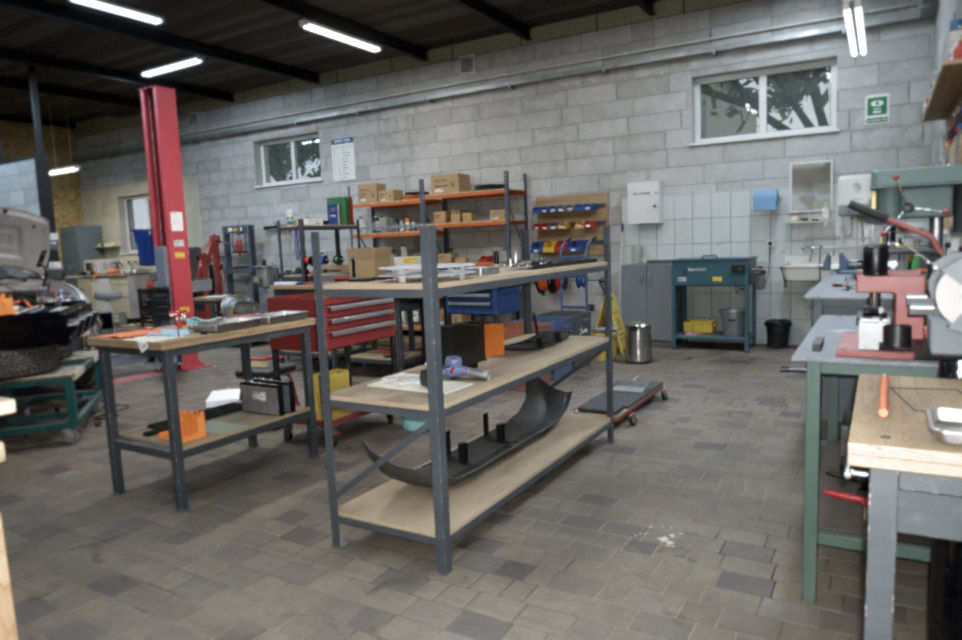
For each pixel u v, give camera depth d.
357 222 7.684
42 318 4.100
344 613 2.195
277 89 10.179
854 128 6.467
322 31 7.106
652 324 7.267
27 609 2.283
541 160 8.149
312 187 10.056
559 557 2.528
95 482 3.564
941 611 1.663
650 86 7.394
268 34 7.843
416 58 8.623
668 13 7.205
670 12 7.193
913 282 1.965
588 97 7.762
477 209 8.677
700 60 7.100
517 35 7.822
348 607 2.231
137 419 4.908
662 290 7.169
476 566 2.484
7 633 1.227
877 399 1.276
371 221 9.570
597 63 7.662
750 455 3.592
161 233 6.877
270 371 4.442
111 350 3.246
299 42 8.203
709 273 6.750
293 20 7.404
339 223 7.606
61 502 3.285
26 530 2.961
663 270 7.138
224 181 11.007
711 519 2.808
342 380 4.186
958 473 0.959
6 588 1.224
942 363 1.618
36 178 8.522
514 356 3.328
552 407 3.849
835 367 2.031
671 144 7.355
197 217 11.452
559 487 3.245
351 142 9.577
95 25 6.950
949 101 3.672
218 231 11.224
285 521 2.963
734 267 6.580
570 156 7.958
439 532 2.415
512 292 6.165
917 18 6.025
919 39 6.119
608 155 7.726
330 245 10.011
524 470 3.060
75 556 2.686
